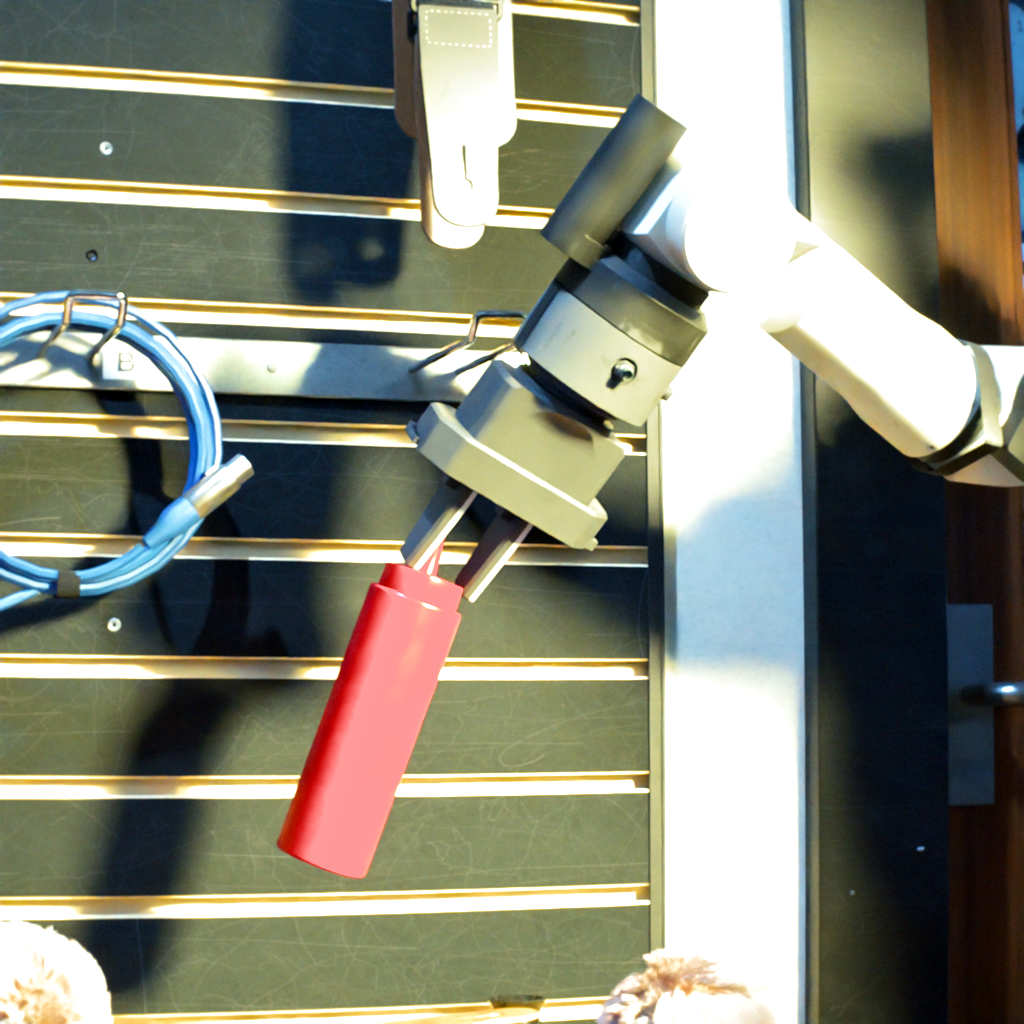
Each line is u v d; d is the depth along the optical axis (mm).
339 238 1472
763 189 1180
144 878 1393
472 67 1389
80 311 1359
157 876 1396
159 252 1431
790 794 1566
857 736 1560
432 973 1449
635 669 1530
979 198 1746
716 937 1538
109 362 1409
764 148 1603
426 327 1501
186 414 1381
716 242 1185
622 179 1206
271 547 1453
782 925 1555
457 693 1472
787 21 1619
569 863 1487
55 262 1408
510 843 1475
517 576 1492
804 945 1560
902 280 1603
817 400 1572
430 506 1281
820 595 1560
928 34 1744
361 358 1464
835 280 1249
